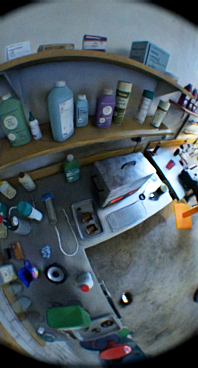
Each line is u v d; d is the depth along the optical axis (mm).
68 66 275
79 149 751
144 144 997
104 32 141
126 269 1127
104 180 500
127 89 337
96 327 228
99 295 397
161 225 1486
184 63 230
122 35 152
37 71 245
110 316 292
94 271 1108
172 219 1542
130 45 204
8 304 199
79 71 311
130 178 514
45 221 625
